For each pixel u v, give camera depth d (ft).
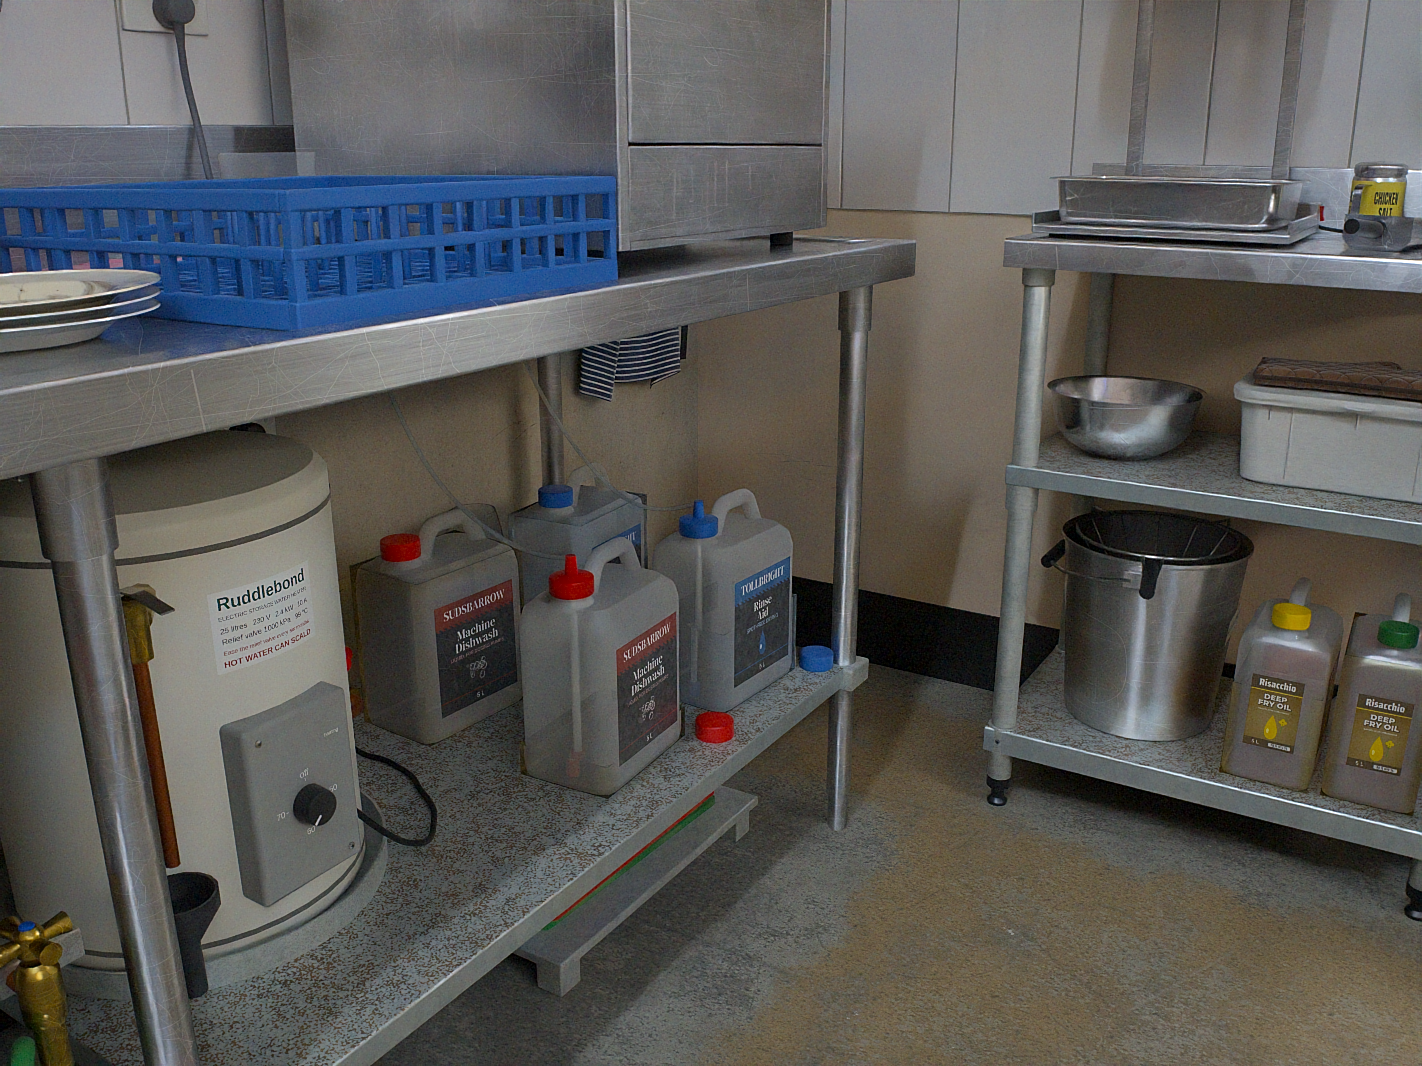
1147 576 5.420
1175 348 6.691
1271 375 5.496
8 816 3.585
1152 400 6.318
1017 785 6.663
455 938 3.873
